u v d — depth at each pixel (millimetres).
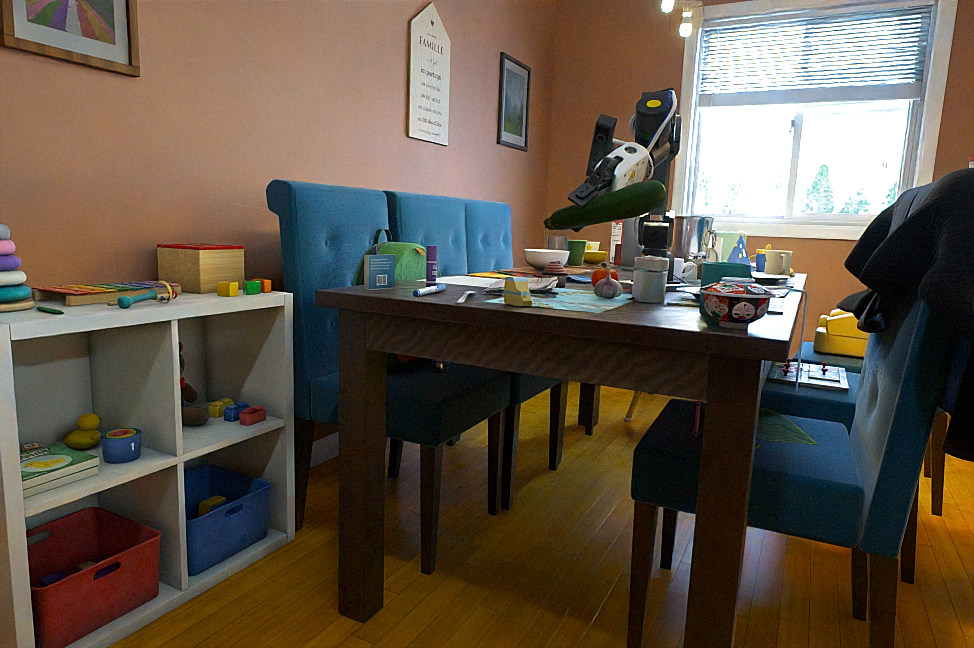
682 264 1793
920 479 2395
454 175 2988
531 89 3646
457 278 1714
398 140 2570
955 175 987
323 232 1749
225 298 1517
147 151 1626
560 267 1541
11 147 1355
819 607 1546
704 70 3499
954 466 2547
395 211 2070
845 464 1208
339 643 1352
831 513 1132
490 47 3166
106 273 1565
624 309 1190
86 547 1539
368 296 1256
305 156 2121
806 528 1154
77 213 1489
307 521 1888
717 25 3432
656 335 997
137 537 1475
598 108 3787
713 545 1030
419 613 1465
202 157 1772
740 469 996
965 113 2980
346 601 1433
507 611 1485
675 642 1395
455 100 2926
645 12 3596
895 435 1074
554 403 2307
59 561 1484
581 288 1566
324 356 1773
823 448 1273
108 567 1475
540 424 2890
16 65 1347
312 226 1714
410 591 1551
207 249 1591
